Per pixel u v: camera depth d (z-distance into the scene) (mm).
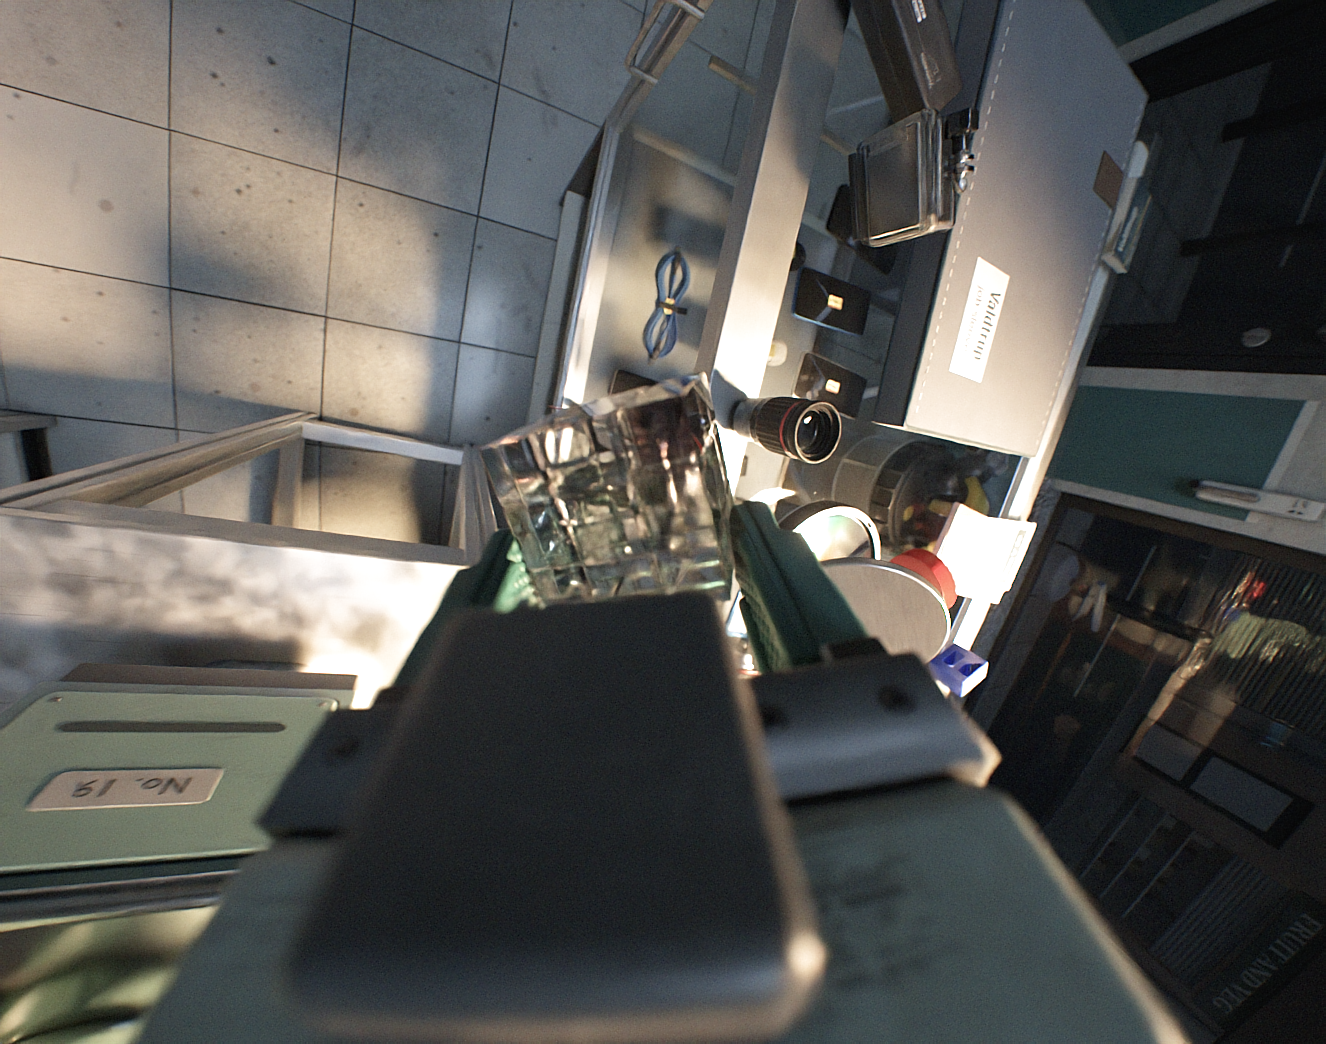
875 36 238
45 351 713
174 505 887
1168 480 1023
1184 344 1009
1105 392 1159
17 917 138
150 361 789
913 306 315
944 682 532
